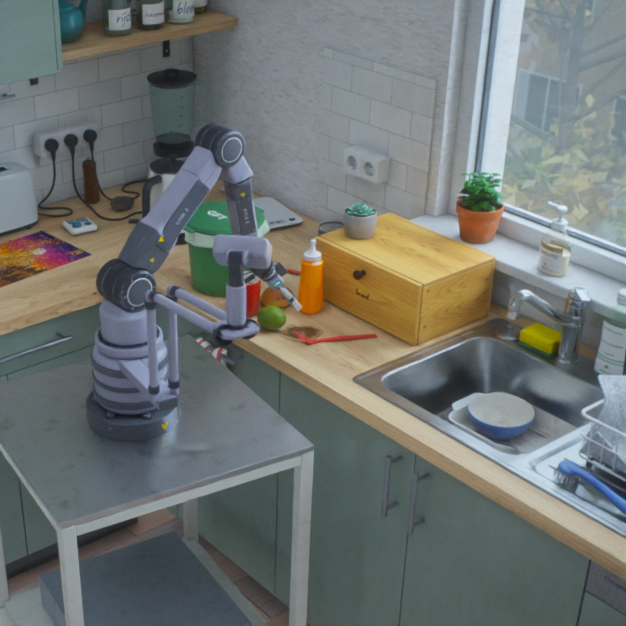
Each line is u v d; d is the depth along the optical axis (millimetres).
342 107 3233
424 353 2777
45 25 3001
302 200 3521
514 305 2513
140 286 2435
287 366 2764
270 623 3292
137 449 2533
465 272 2805
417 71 2979
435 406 2846
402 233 2982
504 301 2977
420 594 2696
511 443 2730
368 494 2735
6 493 3267
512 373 2814
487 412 2799
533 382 2769
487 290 2886
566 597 2314
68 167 3632
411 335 2800
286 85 3411
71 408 2684
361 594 2891
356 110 3192
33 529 3384
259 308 2977
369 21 3059
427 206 3104
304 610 2773
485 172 2872
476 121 2957
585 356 2745
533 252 2889
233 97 3633
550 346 2730
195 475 2445
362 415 2591
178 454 2514
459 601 2589
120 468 2473
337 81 3216
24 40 2984
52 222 3518
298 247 3323
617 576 2187
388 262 2834
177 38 3670
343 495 2818
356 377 2684
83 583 2978
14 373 3110
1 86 3383
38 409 2684
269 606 3353
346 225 2944
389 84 3060
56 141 3494
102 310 2491
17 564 3474
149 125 3745
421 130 3020
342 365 2741
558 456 2407
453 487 2483
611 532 2183
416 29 2937
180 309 2120
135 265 2431
